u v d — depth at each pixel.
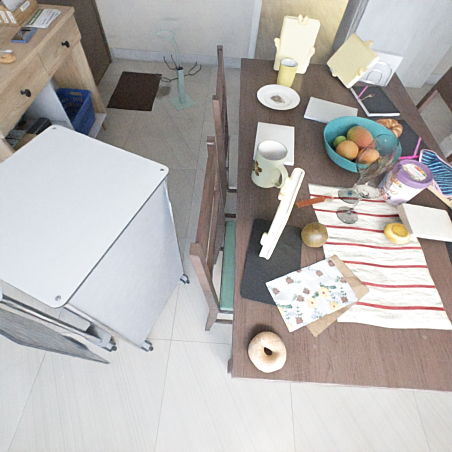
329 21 3.542
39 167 0.720
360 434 1.136
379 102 1.156
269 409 1.168
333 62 1.280
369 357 0.606
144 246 0.820
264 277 0.695
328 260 0.731
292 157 0.942
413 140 1.021
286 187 0.584
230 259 1.064
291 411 1.168
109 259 0.657
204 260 0.639
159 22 2.454
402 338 0.632
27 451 1.053
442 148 2.184
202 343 1.301
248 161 0.935
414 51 2.437
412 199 0.875
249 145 0.981
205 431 1.115
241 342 0.610
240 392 1.198
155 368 1.233
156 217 0.821
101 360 0.906
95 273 0.623
